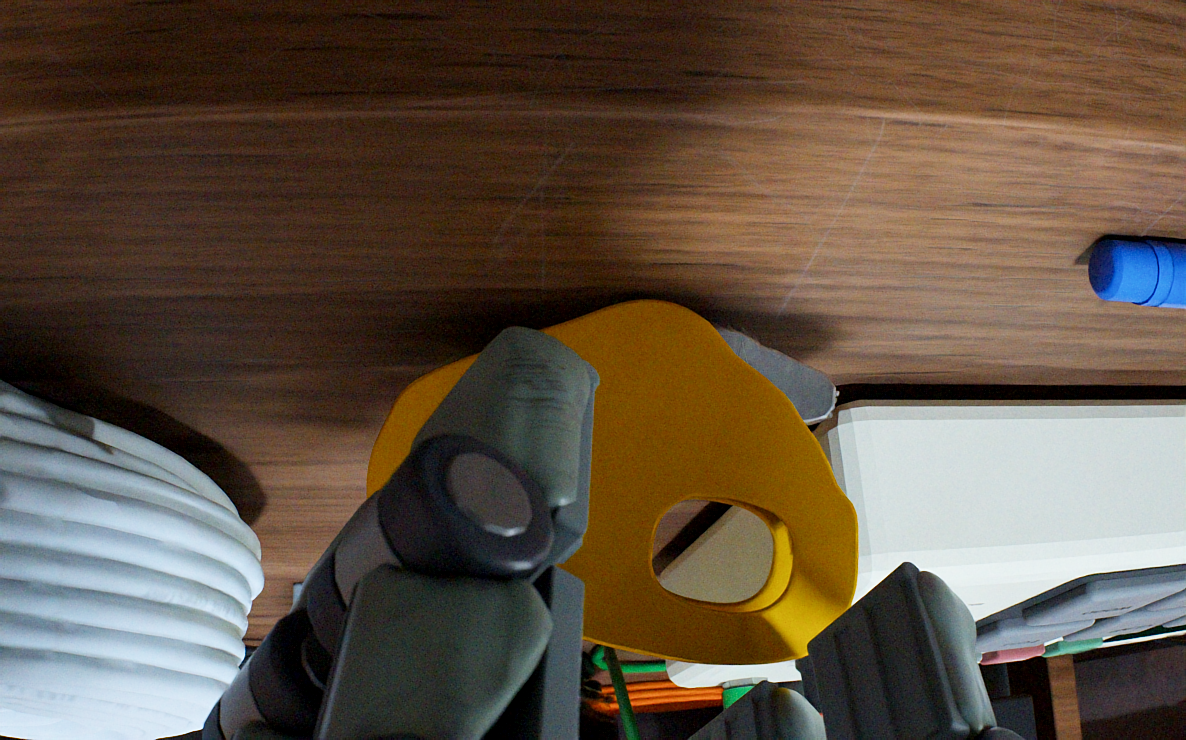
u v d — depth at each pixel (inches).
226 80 4.93
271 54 5.01
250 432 8.63
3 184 5.11
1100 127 5.57
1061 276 7.06
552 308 7.00
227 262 6.12
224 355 7.26
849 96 5.36
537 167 5.52
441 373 6.76
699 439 6.75
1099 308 7.59
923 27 5.62
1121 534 8.37
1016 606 9.40
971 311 7.48
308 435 8.77
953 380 8.68
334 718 3.19
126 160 5.09
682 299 7.01
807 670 10.69
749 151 5.52
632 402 6.77
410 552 3.69
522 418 4.40
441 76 5.08
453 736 3.10
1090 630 10.80
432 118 5.08
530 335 4.85
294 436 8.77
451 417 4.49
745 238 6.34
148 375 7.46
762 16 5.48
